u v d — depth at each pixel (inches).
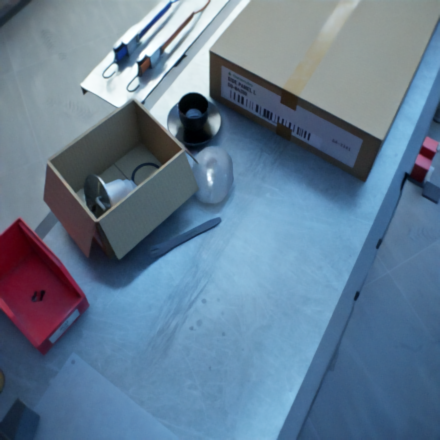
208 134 50.06
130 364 38.78
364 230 45.47
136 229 40.85
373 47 49.40
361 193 47.57
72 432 36.10
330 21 51.25
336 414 64.94
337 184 48.05
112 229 39.33
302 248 44.37
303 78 46.85
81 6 106.59
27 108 91.14
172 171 41.80
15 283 41.85
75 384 37.88
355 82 46.77
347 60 48.30
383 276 75.31
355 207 46.74
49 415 36.65
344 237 45.05
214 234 44.91
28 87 93.89
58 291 41.59
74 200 39.59
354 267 43.59
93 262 43.21
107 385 37.91
